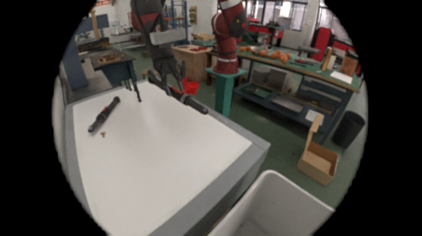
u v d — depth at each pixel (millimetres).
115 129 527
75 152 418
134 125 552
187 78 2849
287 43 7520
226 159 433
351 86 1044
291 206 345
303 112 1816
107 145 458
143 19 370
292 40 7258
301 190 311
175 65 458
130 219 281
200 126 560
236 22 647
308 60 1593
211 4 5880
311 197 294
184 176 382
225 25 692
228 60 947
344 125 1431
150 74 419
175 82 2962
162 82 460
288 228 377
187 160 426
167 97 749
